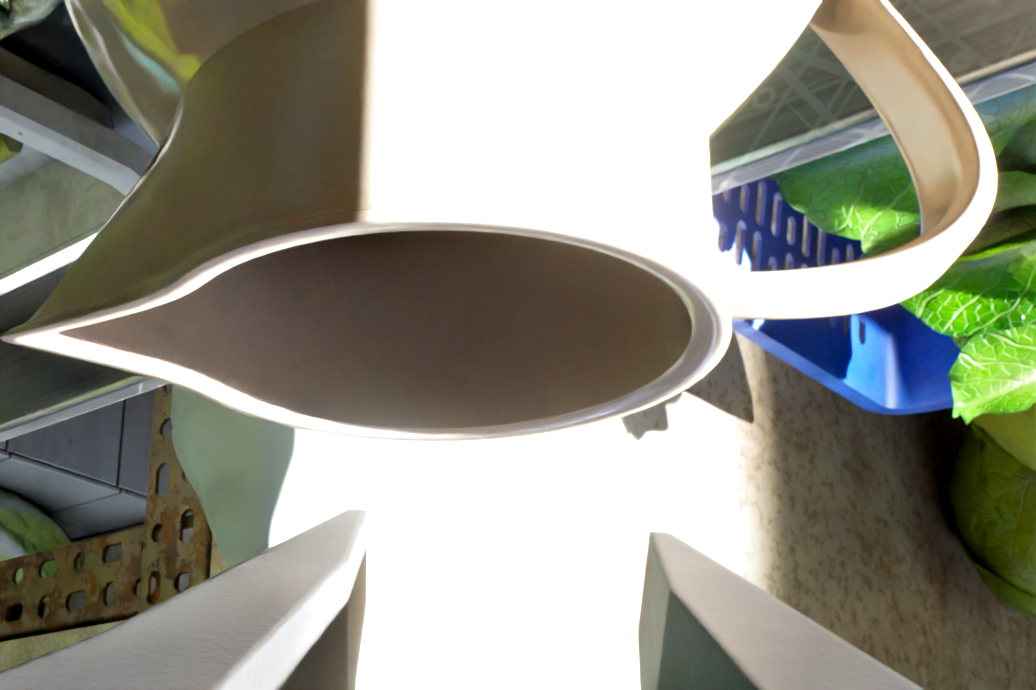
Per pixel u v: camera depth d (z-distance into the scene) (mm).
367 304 289
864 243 694
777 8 237
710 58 233
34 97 448
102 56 267
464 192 205
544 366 273
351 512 124
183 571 633
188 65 244
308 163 214
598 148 210
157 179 247
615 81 216
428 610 661
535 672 699
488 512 703
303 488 362
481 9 215
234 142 226
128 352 259
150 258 239
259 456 367
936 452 1018
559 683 709
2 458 2100
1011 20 360
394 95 212
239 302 276
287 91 221
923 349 807
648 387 253
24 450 2111
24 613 721
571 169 208
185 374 264
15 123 444
